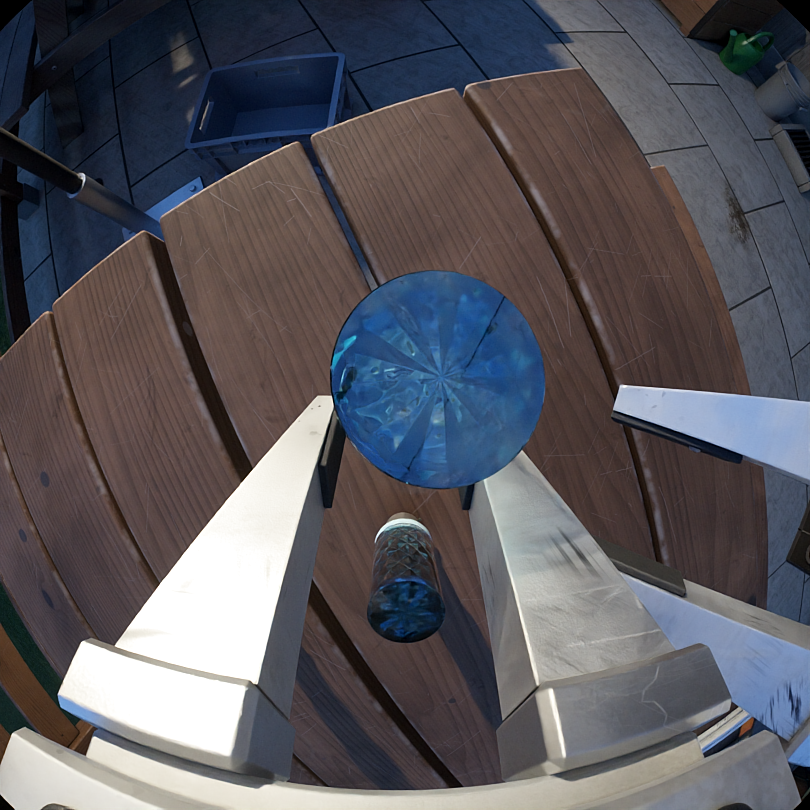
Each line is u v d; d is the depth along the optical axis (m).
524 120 0.208
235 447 0.242
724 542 0.238
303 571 0.066
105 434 0.222
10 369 0.215
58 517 0.226
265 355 0.220
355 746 0.248
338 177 0.211
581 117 0.208
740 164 0.916
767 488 1.026
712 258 0.950
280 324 0.218
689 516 0.235
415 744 0.258
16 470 0.222
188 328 0.237
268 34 0.853
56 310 0.212
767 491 1.027
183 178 0.902
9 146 0.297
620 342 0.223
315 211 0.213
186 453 0.224
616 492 0.231
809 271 0.955
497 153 0.211
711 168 0.919
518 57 0.881
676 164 0.919
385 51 0.875
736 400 0.059
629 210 0.215
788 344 0.980
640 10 0.842
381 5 0.850
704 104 0.891
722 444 0.060
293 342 0.219
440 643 0.238
